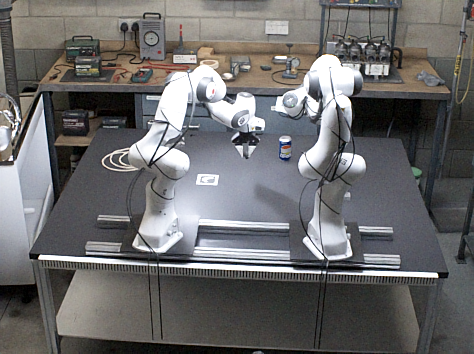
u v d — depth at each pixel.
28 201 4.233
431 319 2.785
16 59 4.566
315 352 3.265
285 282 3.380
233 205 3.106
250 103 3.076
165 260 2.717
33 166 4.154
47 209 4.017
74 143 4.156
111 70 4.137
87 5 4.383
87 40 4.299
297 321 3.115
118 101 4.690
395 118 4.687
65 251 2.761
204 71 2.771
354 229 2.848
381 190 3.243
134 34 4.465
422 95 3.899
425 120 4.683
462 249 3.920
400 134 4.738
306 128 4.054
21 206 3.292
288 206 3.103
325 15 4.367
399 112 4.661
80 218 2.990
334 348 2.953
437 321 3.465
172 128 2.616
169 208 2.718
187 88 2.684
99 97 4.680
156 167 2.607
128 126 4.388
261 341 2.993
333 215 2.664
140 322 3.096
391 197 3.184
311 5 4.340
